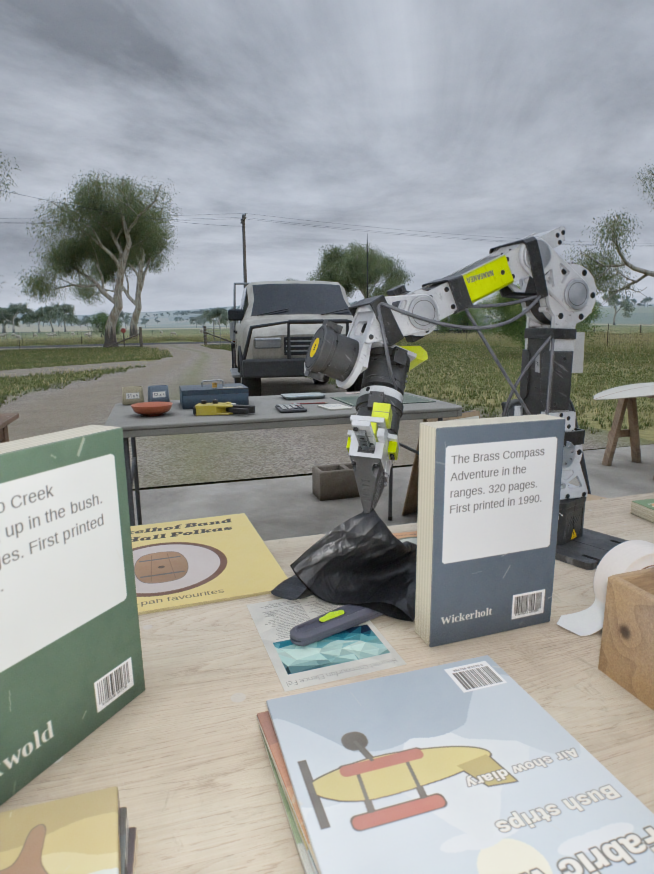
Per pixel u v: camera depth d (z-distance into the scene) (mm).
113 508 464
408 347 753
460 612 584
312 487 3752
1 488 370
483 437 554
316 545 654
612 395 3947
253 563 788
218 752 436
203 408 2304
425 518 570
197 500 3625
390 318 690
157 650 580
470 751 394
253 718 476
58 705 423
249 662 558
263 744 445
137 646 500
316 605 674
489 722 424
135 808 382
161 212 36310
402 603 629
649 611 473
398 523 3158
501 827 331
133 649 496
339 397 2828
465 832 328
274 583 725
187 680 529
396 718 431
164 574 754
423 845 320
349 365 702
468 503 562
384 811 345
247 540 875
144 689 512
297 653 573
